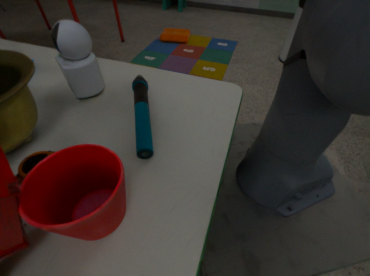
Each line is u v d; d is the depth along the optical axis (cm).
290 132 29.5
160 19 290.8
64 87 50.6
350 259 35.9
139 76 48.5
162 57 205.6
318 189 44.3
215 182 32.7
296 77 29.1
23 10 306.7
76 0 352.1
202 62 200.0
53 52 64.0
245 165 43.6
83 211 28.3
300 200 42.5
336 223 40.2
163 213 29.1
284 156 32.8
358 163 118.5
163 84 52.5
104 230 24.2
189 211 29.3
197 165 35.0
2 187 18.8
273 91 168.8
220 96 49.3
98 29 258.4
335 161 119.2
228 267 34.7
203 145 38.2
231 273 34.1
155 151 36.9
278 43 239.4
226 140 39.2
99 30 256.0
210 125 42.1
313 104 27.7
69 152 25.0
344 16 16.0
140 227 27.7
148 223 28.1
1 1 338.2
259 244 37.3
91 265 24.5
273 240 37.8
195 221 28.4
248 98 161.1
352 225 40.0
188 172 34.0
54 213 24.6
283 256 36.0
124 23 275.9
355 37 14.6
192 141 38.8
